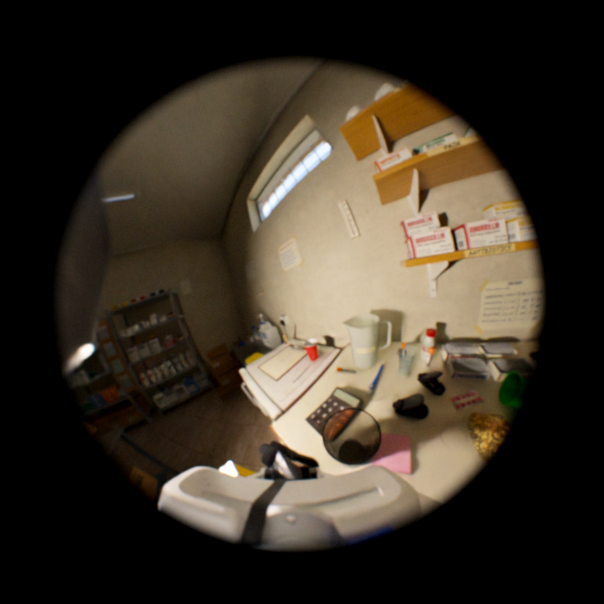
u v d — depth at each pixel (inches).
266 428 29.82
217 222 60.81
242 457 17.71
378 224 13.67
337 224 18.55
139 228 24.57
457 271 7.26
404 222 8.53
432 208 7.05
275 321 47.72
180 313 57.07
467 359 4.71
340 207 16.38
